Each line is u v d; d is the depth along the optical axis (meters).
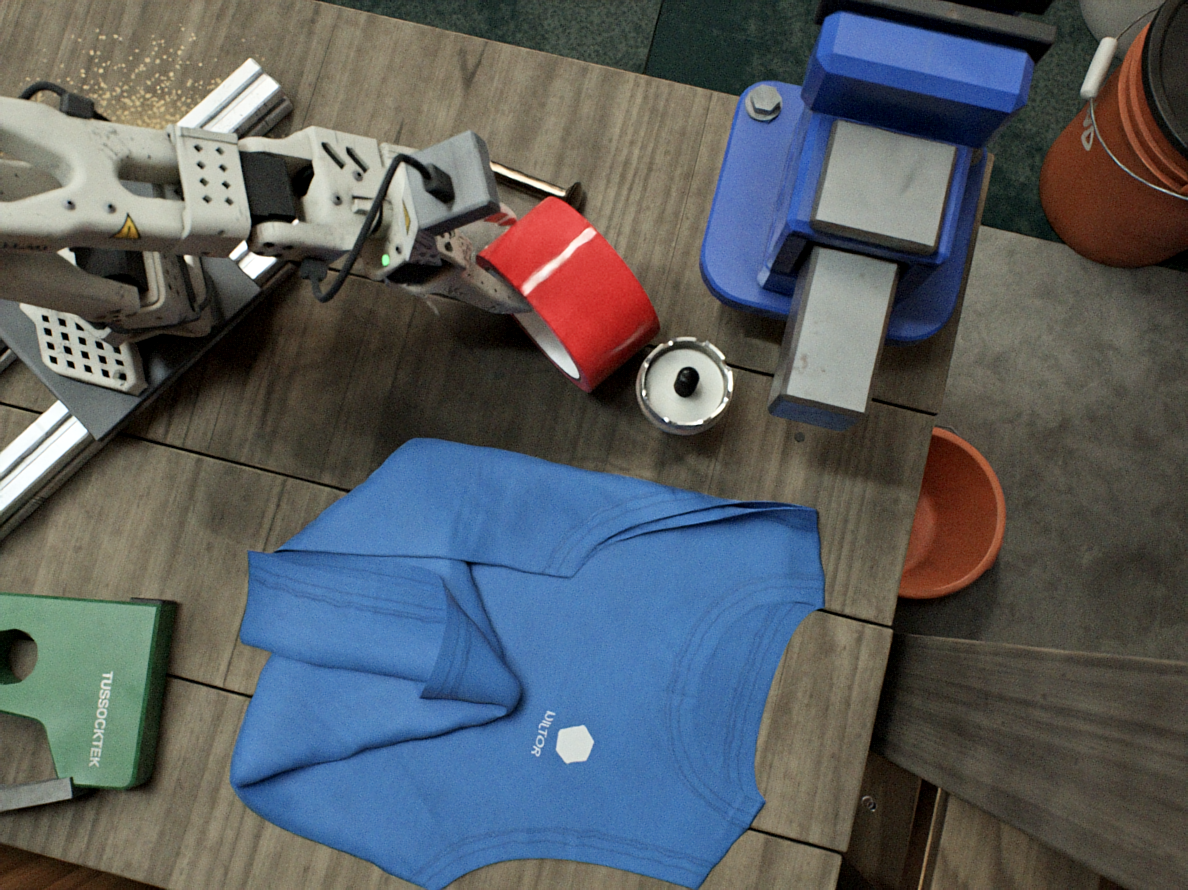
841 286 0.503
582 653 0.630
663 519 0.632
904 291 0.535
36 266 0.453
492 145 0.681
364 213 0.504
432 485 0.631
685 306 0.663
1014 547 1.529
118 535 0.648
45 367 0.627
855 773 0.620
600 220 0.672
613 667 0.629
